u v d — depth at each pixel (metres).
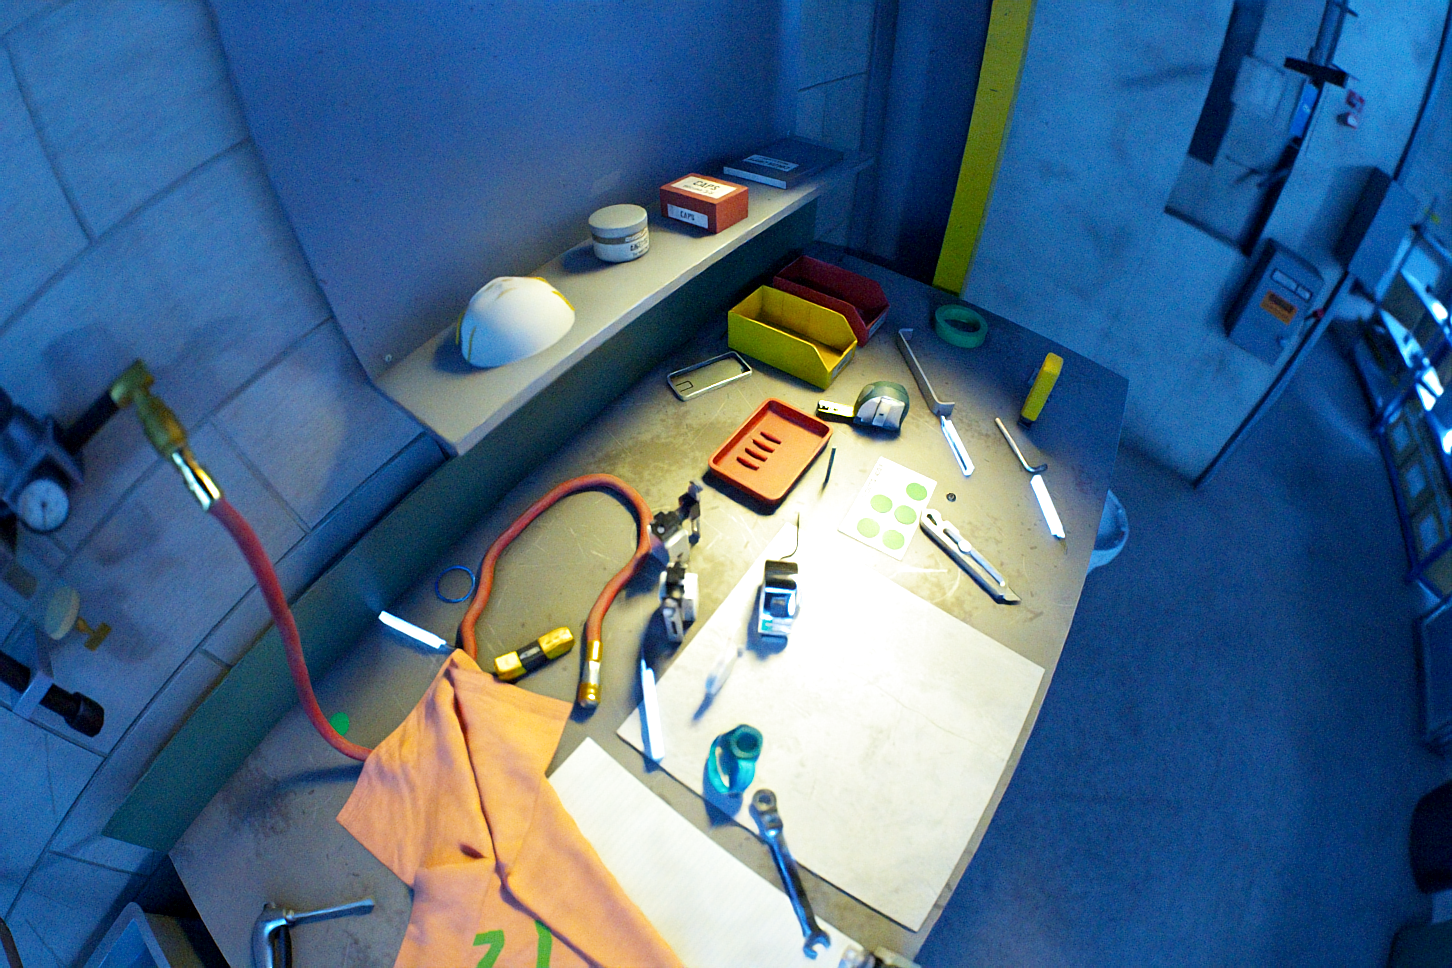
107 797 0.376
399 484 0.659
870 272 1.104
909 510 0.739
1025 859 1.150
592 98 0.572
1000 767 0.530
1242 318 1.262
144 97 0.214
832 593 0.667
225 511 0.323
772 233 1.017
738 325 0.900
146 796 0.392
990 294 1.990
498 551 0.699
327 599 0.568
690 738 0.567
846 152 0.903
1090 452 0.802
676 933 0.448
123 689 0.388
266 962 0.365
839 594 0.666
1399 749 1.038
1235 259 1.252
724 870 0.486
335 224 0.416
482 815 0.505
